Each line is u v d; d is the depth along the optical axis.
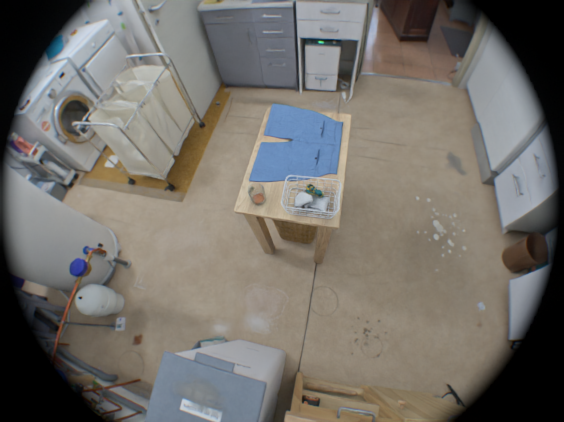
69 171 2.147
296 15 1.812
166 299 1.593
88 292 1.339
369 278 1.535
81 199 2.058
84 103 1.955
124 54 2.248
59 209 1.299
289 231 1.471
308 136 1.152
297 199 0.981
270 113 1.247
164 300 1.591
